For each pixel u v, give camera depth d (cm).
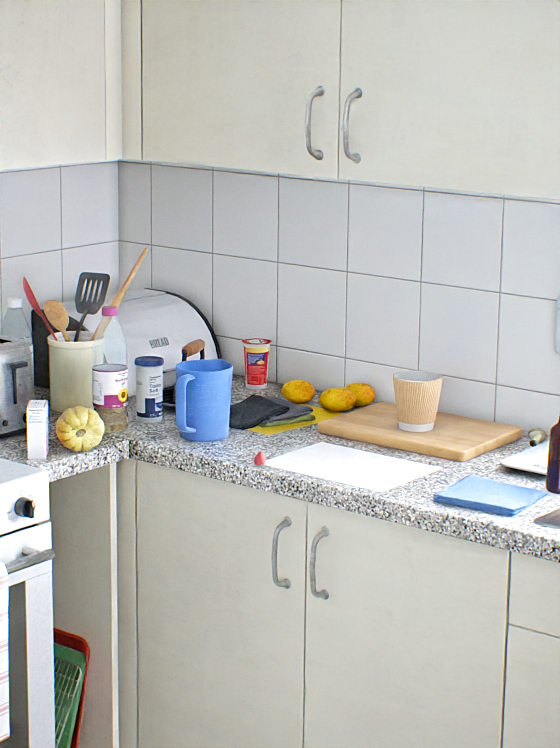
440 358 364.8
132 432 349.4
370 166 328.5
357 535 313.9
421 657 309.2
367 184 369.2
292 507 322.8
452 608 302.9
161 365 356.0
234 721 342.1
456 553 300.4
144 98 362.7
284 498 323.7
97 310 373.3
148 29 358.7
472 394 361.1
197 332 398.2
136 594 354.3
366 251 372.4
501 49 306.0
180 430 339.1
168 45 355.9
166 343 389.1
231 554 334.9
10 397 341.2
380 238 369.5
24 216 393.1
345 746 324.4
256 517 329.0
